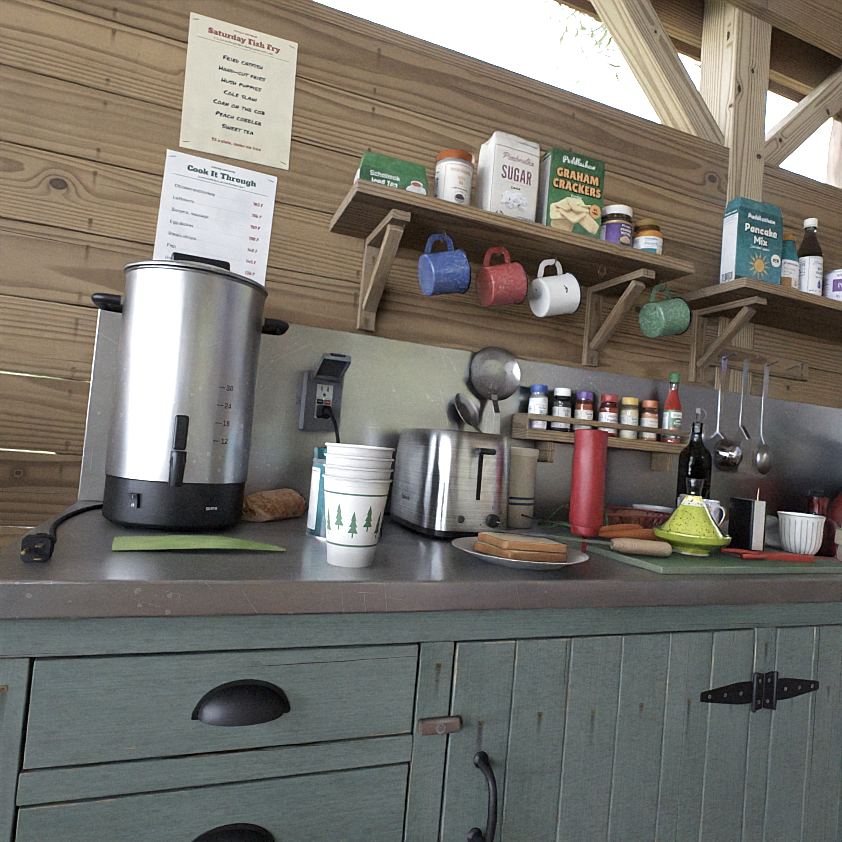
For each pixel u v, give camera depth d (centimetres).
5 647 56.2
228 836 62.5
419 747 71.5
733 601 86.3
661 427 158.0
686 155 164.6
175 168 116.4
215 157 119.3
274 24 123.8
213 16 119.4
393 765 70.5
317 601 64.2
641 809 83.6
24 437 107.0
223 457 87.7
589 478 95.9
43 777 57.3
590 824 80.5
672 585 82.1
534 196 124.4
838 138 631.0
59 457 109.0
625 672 82.8
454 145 138.7
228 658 63.6
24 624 56.8
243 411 91.1
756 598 88.0
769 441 172.7
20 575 55.7
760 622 92.4
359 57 130.4
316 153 126.8
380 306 131.8
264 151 122.7
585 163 129.4
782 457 174.6
